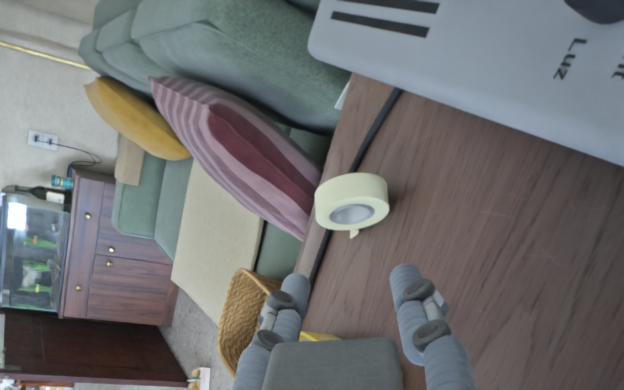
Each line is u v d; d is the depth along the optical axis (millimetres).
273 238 1326
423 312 232
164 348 3463
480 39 197
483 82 195
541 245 296
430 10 222
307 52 741
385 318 410
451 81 209
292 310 259
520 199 310
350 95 474
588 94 159
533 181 303
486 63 194
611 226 263
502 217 320
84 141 3232
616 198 261
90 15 2633
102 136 3252
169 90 944
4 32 2874
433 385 185
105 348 3261
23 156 3160
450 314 352
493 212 327
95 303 3270
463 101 205
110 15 1635
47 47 2967
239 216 1484
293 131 1292
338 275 471
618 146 151
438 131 373
